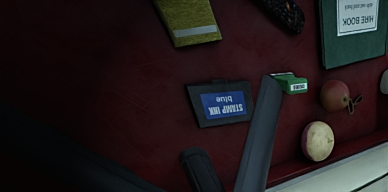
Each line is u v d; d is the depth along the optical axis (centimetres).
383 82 59.6
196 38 30.3
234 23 33.5
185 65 32.2
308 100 48.8
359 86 56.6
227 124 40.2
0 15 21.4
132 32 27.4
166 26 28.6
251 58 37.4
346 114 58.6
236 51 35.5
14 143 9.5
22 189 28.0
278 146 49.7
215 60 34.3
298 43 41.2
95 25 25.3
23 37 22.8
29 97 24.9
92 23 25.1
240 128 42.1
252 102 39.4
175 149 36.8
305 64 44.2
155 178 37.0
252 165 12.5
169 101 33.1
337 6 40.5
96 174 9.8
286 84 37.1
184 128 36.1
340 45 44.9
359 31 46.1
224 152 42.4
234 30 34.0
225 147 42.1
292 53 41.4
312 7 39.7
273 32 37.6
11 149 9.6
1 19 21.5
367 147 62.3
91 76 27.0
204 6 29.2
